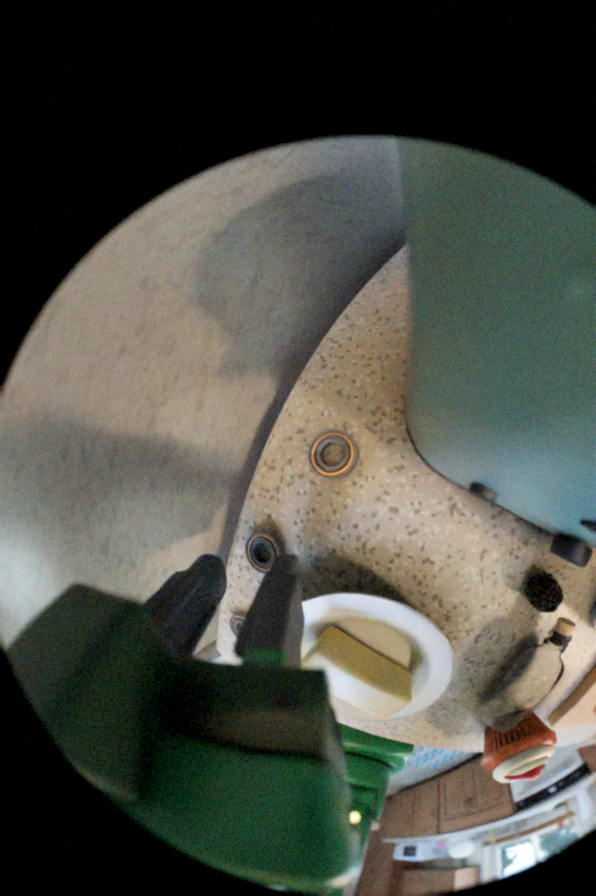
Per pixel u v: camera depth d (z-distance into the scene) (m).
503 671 0.124
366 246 0.105
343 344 0.123
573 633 0.112
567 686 0.114
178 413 0.089
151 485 0.091
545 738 0.074
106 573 0.067
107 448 0.053
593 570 0.107
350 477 0.131
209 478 0.140
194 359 0.078
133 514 0.083
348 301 0.158
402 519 0.128
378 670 0.111
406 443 0.124
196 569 0.087
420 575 0.129
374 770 0.225
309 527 0.138
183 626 0.065
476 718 0.131
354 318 0.120
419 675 0.122
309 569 0.140
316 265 0.092
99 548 0.061
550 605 0.095
